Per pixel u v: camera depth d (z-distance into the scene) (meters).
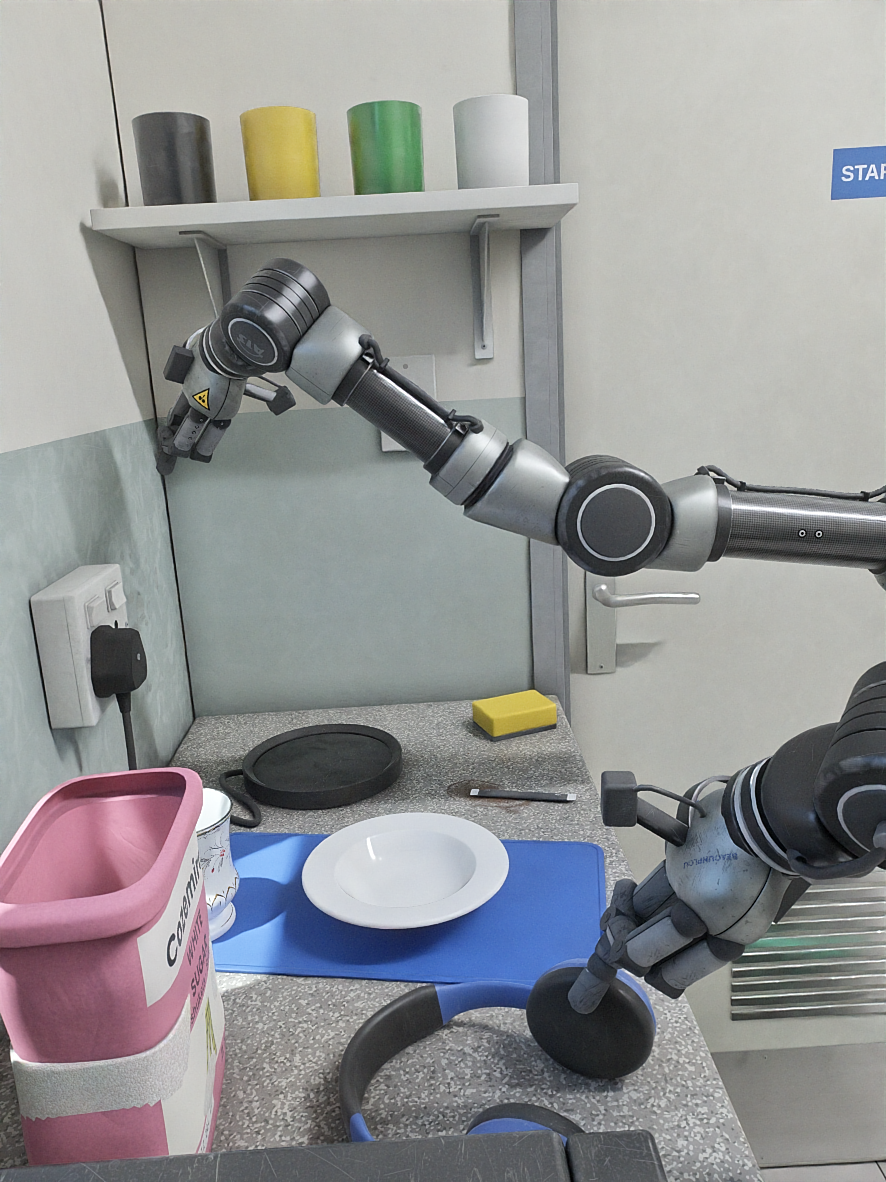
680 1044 0.612
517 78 1.072
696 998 1.454
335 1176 0.297
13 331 0.765
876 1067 1.491
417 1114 0.568
